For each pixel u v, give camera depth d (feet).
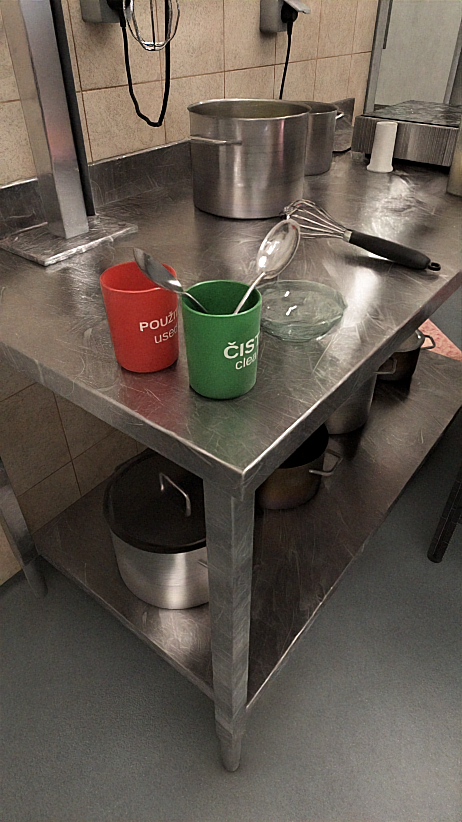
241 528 1.819
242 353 1.671
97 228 2.986
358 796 3.269
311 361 1.971
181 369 1.926
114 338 1.855
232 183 3.099
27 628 4.133
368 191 3.707
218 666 2.489
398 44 8.394
